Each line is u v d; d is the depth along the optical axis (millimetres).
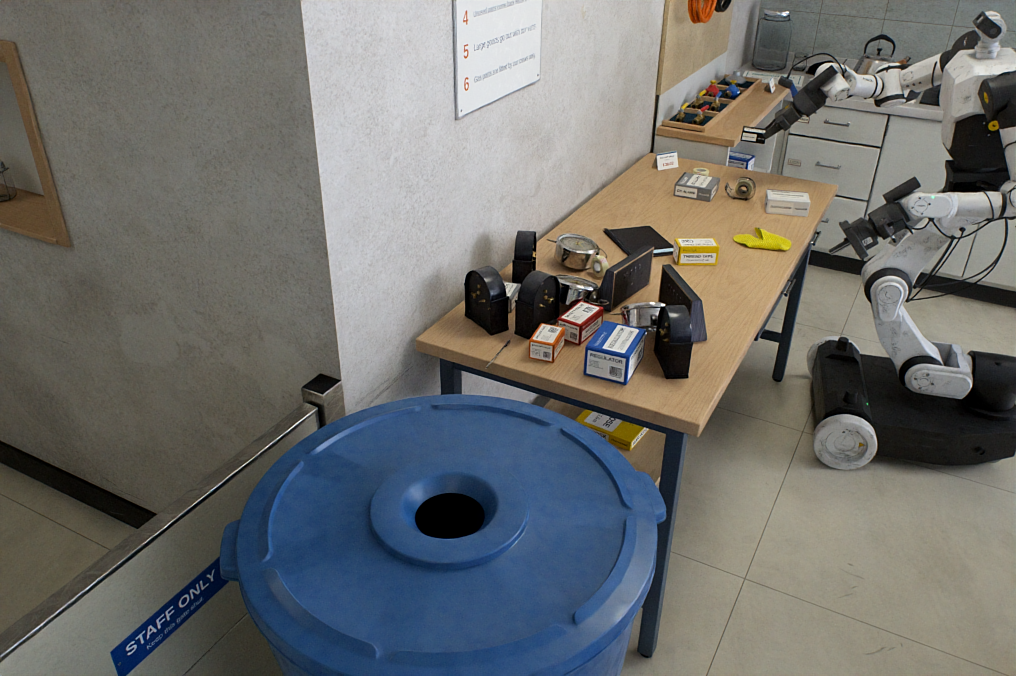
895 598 2371
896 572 2455
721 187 2904
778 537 2573
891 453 2841
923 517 2657
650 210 2716
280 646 1194
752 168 3964
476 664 1149
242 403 2027
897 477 2823
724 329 2060
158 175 1797
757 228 2549
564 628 1203
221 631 1682
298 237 1679
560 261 2323
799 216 2688
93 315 2167
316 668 1157
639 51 2913
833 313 3801
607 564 1311
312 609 1227
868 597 2373
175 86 1653
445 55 1850
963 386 2790
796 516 2654
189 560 1545
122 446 2404
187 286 1923
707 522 2626
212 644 1667
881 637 2254
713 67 3727
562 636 1191
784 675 2147
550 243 2485
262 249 1745
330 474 1488
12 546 2501
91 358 2267
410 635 1190
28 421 2617
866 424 2764
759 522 2628
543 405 2955
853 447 2816
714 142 3150
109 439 2422
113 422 2366
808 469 2853
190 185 1763
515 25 2081
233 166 1676
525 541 1352
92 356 2260
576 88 2519
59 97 1838
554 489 1461
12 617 2275
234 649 1735
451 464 1494
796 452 2932
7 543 2511
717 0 3262
